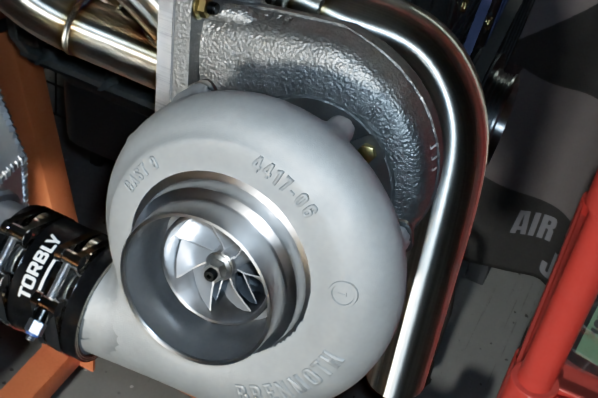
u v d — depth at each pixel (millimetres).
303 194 559
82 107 1170
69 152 2062
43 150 1356
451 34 766
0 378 1594
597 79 1565
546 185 1726
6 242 657
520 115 1628
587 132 1631
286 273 572
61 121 2139
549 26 1513
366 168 573
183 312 631
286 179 562
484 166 807
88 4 755
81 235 672
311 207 560
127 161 611
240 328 626
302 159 560
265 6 726
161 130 593
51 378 1492
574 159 1674
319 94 698
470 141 779
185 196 579
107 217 639
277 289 566
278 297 568
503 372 1770
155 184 601
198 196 575
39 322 636
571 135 1648
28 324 637
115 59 749
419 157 695
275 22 705
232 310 627
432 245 841
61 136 2099
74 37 752
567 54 1531
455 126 769
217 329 628
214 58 723
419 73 756
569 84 1574
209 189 573
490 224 1800
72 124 1198
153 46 740
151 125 601
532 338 1243
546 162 1692
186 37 707
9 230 656
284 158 561
